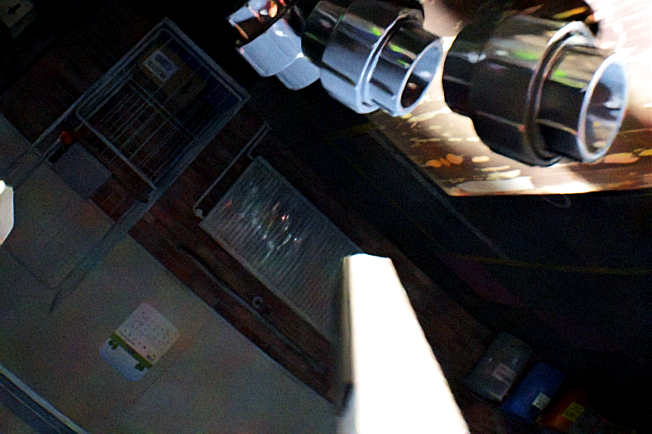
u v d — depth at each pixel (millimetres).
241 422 3989
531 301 3486
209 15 3575
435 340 4430
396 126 813
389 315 115
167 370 3959
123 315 3981
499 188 742
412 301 4460
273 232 4194
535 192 690
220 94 3920
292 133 4185
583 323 3220
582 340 3440
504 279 3505
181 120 4204
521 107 403
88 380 3769
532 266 3090
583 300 2984
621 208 2155
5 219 124
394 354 106
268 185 4274
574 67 403
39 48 4146
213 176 4273
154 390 3888
